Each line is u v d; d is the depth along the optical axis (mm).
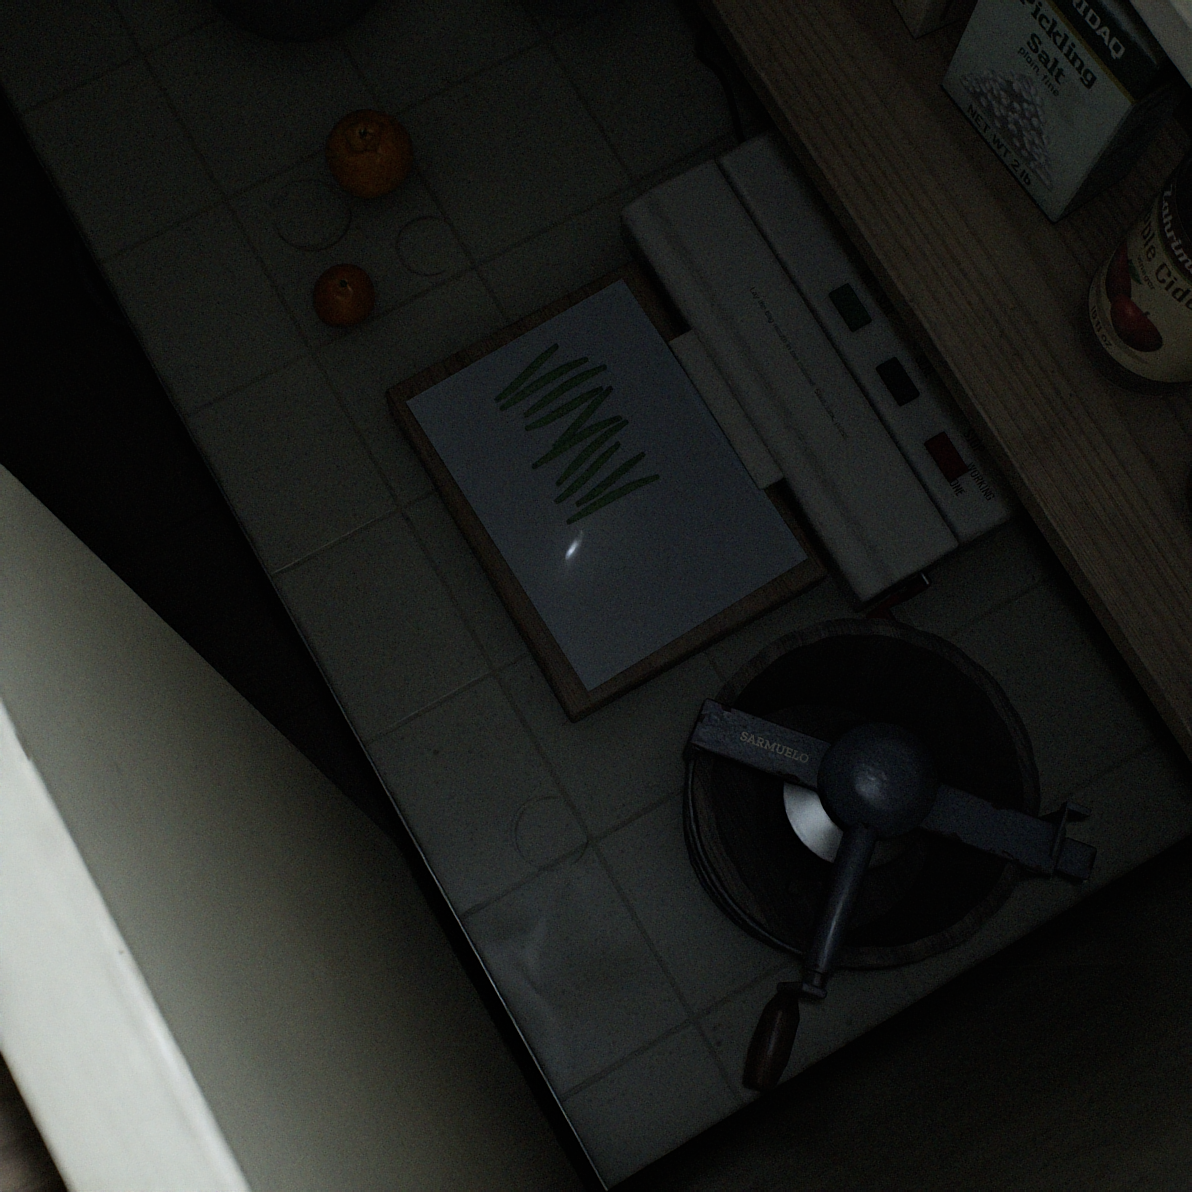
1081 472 822
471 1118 586
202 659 535
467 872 1265
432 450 1299
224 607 2221
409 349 1356
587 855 1270
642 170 1397
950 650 1089
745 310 1301
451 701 1293
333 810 761
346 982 437
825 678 1206
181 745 373
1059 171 814
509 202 1387
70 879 216
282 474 1330
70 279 2317
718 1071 1238
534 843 1271
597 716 1294
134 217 1374
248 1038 262
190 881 288
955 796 1051
